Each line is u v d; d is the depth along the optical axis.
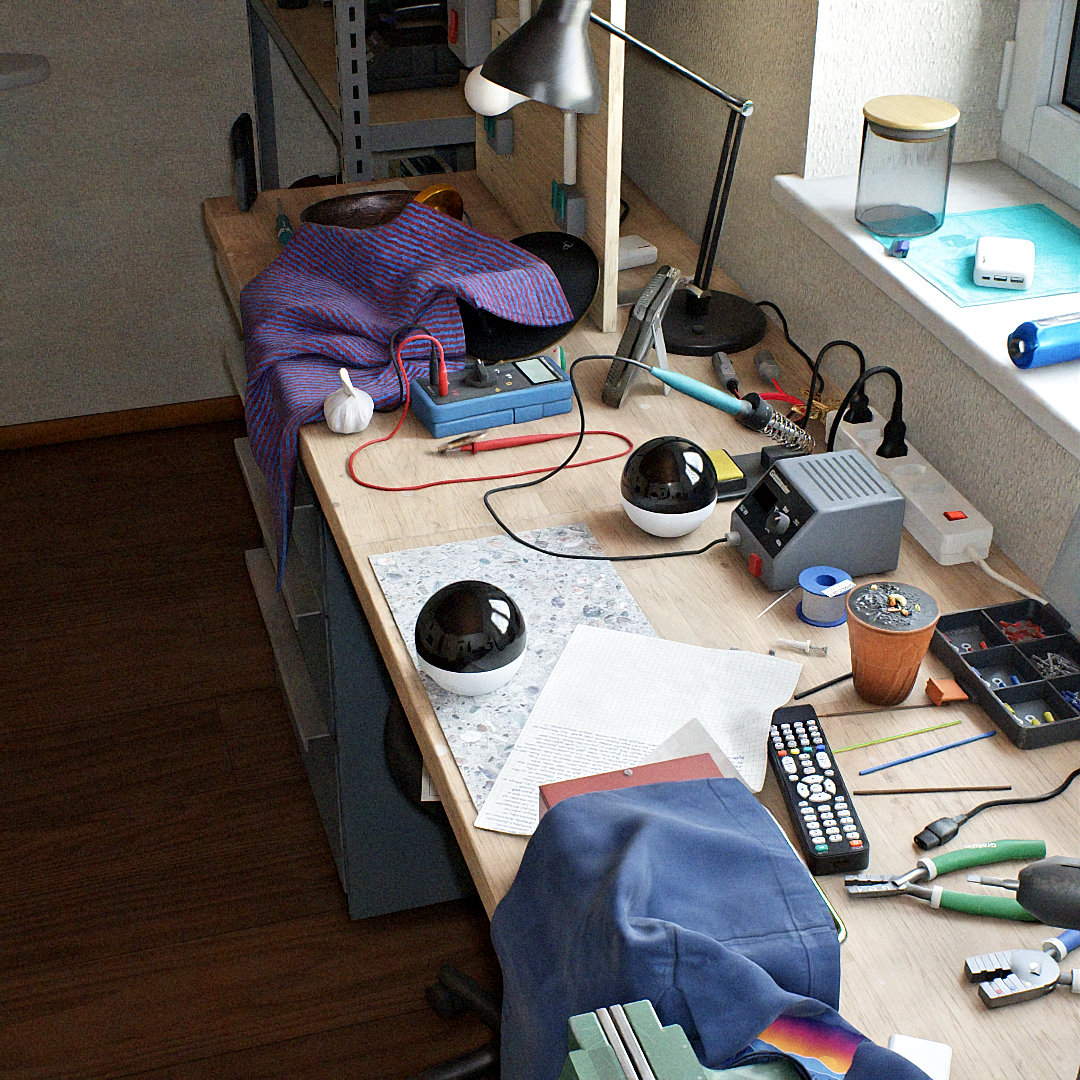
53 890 2.624
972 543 1.744
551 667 1.600
